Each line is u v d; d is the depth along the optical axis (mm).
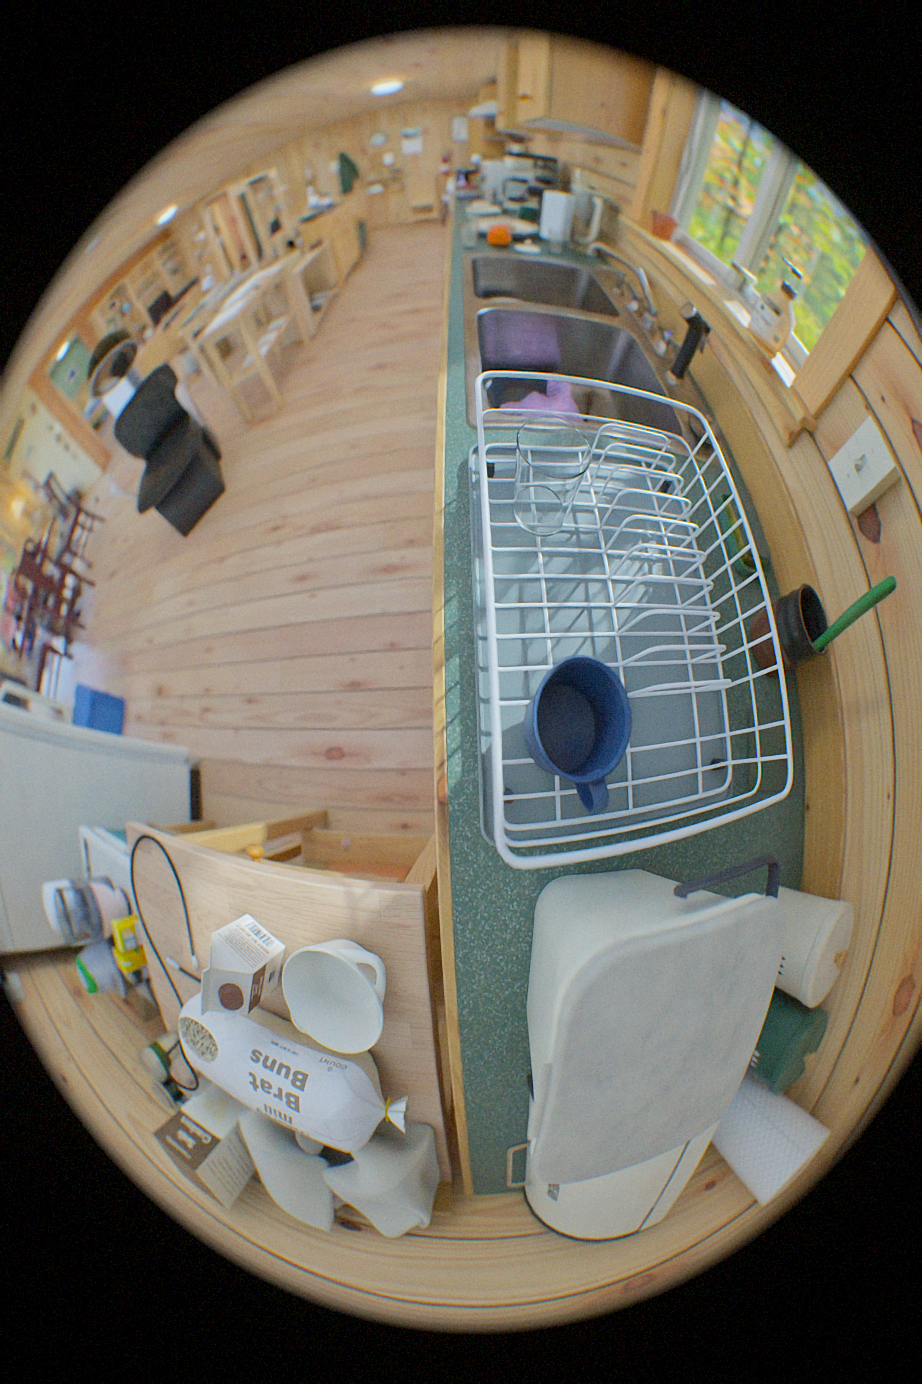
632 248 512
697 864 322
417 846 1033
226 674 1307
